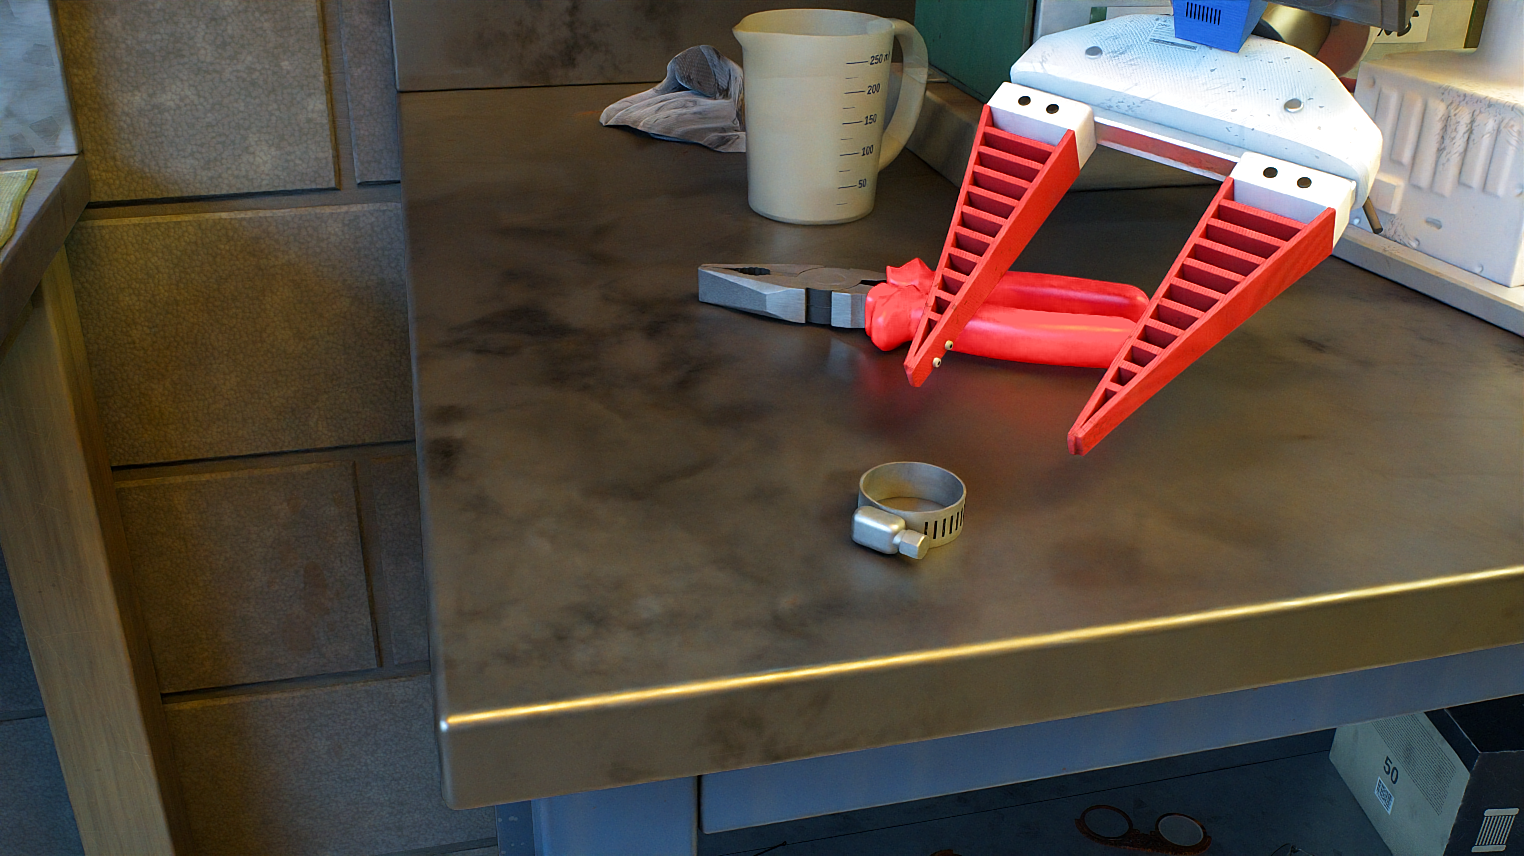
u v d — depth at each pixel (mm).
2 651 1020
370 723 1129
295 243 943
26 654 1026
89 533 907
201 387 971
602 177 730
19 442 868
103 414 962
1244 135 436
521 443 454
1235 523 416
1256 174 425
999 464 448
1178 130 451
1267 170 424
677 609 369
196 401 974
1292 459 455
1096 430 402
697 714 342
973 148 465
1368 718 446
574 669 344
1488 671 451
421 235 640
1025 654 361
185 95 883
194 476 1001
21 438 867
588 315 555
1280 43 447
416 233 642
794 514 416
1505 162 564
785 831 1221
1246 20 433
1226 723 430
